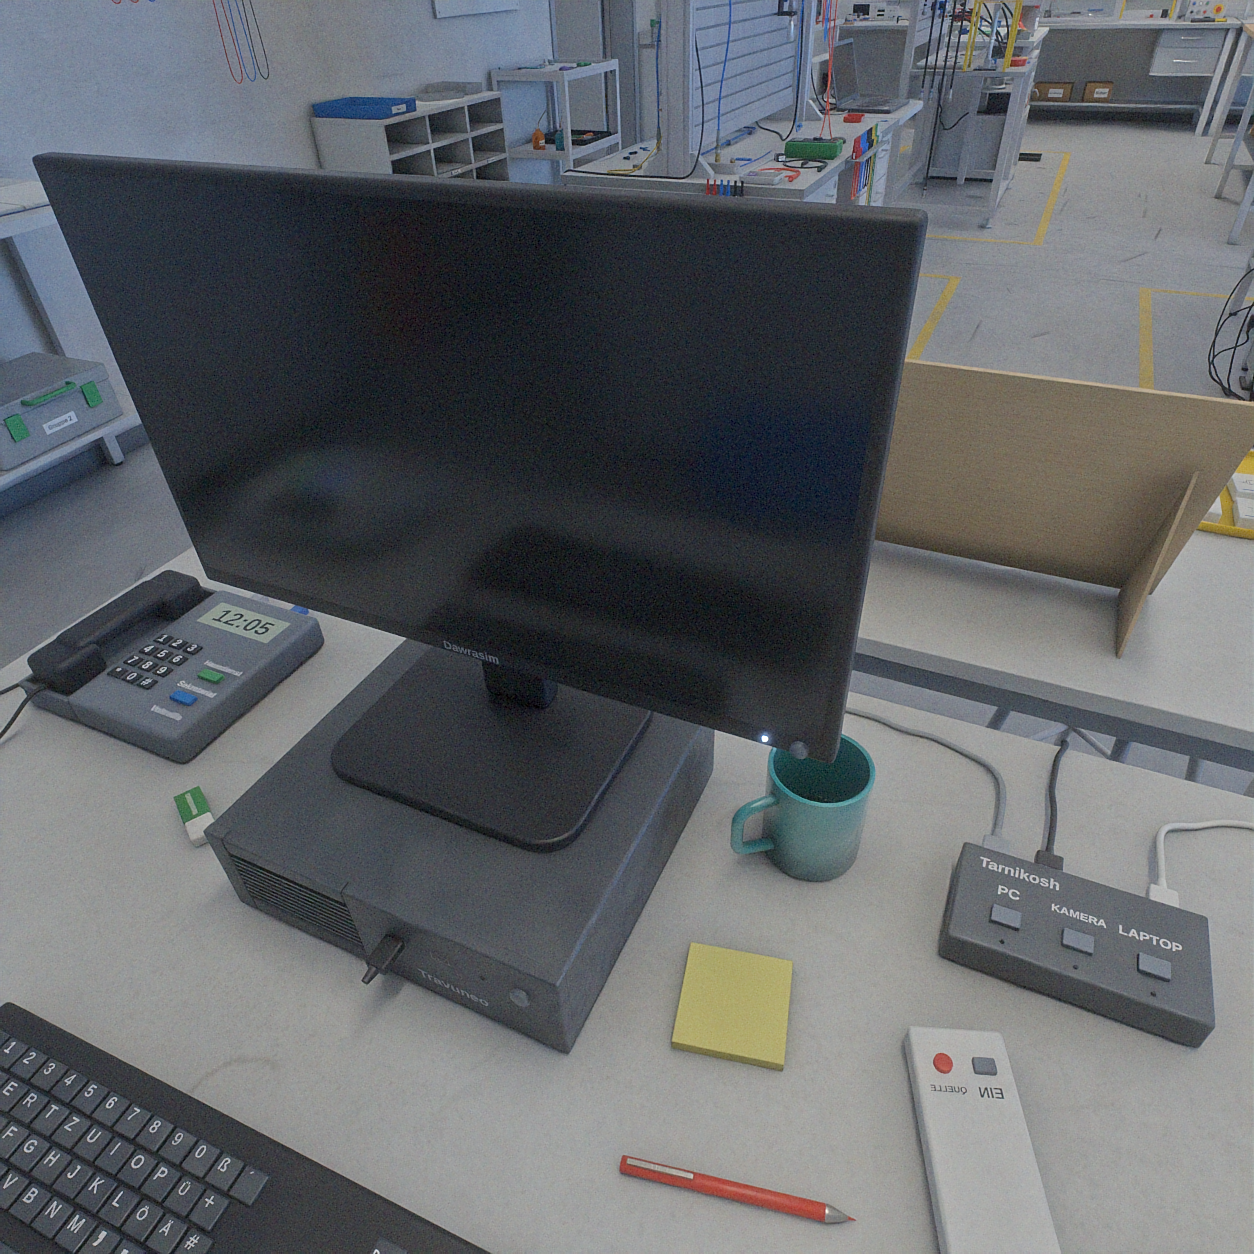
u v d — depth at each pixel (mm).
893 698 1944
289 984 628
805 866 671
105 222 526
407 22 3798
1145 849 698
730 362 406
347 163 3490
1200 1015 555
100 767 806
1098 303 4021
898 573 1017
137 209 509
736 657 514
